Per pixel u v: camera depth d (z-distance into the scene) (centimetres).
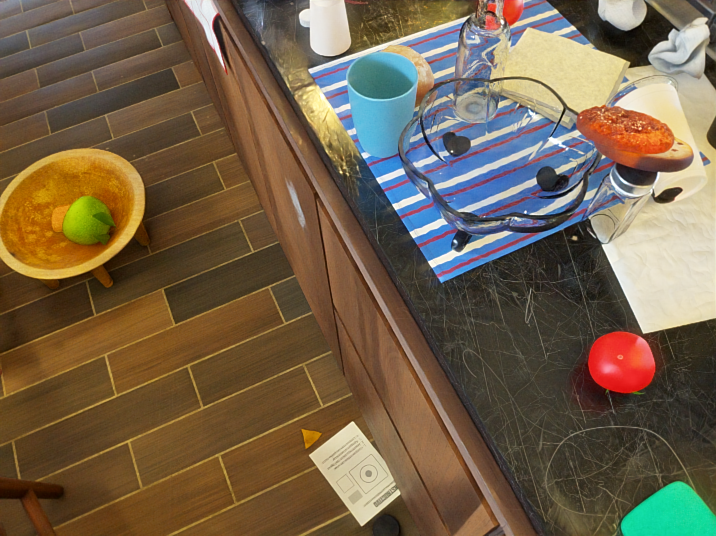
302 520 141.3
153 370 162.0
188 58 227.2
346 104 83.3
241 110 130.8
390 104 68.0
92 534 140.5
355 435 151.3
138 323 169.5
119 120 211.3
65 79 223.8
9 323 170.5
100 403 157.5
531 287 67.7
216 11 107.3
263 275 176.5
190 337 166.8
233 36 99.0
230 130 179.3
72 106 215.9
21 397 158.8
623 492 56.0
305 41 90.7
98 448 151.3
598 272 68.5
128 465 148.9
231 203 190.5
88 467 148.8
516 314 66.0
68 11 245.9
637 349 56.5
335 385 158.5
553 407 60.5
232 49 106.3
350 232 75.5
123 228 168.1
